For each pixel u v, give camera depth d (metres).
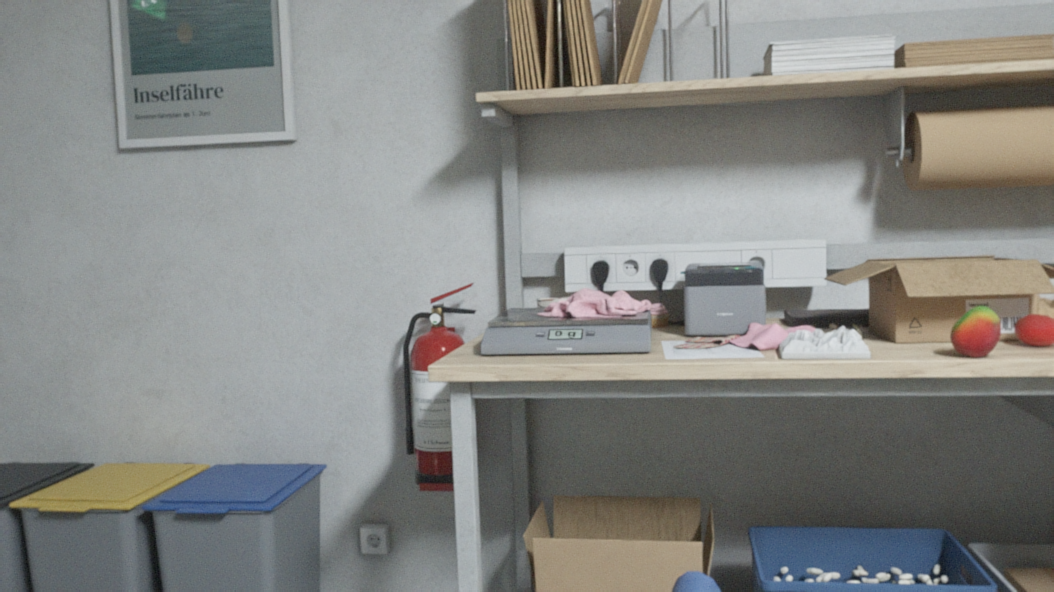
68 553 2.229
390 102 2.443
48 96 2.592
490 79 2.398
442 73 2.416
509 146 2.346
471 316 2.454
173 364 2.595
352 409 2.524
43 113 2.598
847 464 2.334
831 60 1.985
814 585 1.816
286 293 2.528
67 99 2.584
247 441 2.579
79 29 2.562
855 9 2.249
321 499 2.558
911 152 2.082
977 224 2.244
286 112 2.458
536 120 2.388
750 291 1.961
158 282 2.584
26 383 2.670
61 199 2.610
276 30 2.453
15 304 2.657
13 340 2.666
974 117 2.013
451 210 2.440
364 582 2.557
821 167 2.289
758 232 2.324
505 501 2.478
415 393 2.340
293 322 2.531
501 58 2.332
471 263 2.443
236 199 2.530
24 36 2.589
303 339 2.531
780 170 2.305
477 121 2.412
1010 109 2.021
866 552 2.119
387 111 2.446
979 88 2.145
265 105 2.474
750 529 2.139
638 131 2.351
